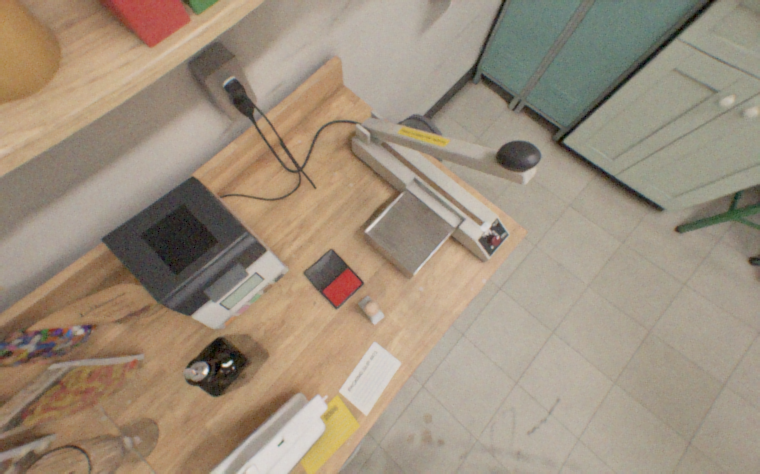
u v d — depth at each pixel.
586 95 1.606
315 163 0.863
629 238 1.767
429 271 0.793
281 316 0.754
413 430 1.488
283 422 0.602
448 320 0.763
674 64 1.269
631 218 1.797
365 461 1.451
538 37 1.564
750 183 1.404
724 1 1.102
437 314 0.766
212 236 0.624
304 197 0.835
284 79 0.801
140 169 0.673
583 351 1.605
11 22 0.321
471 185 1.826
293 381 0.718
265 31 0.676
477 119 1.942
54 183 0.580
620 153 1.642
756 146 1.313
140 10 0.341
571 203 1.812
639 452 1.505
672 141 1.454
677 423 1.542
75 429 0.689
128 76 0.358
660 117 1.423
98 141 0.581
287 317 0.753
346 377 0.723
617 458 1.495
